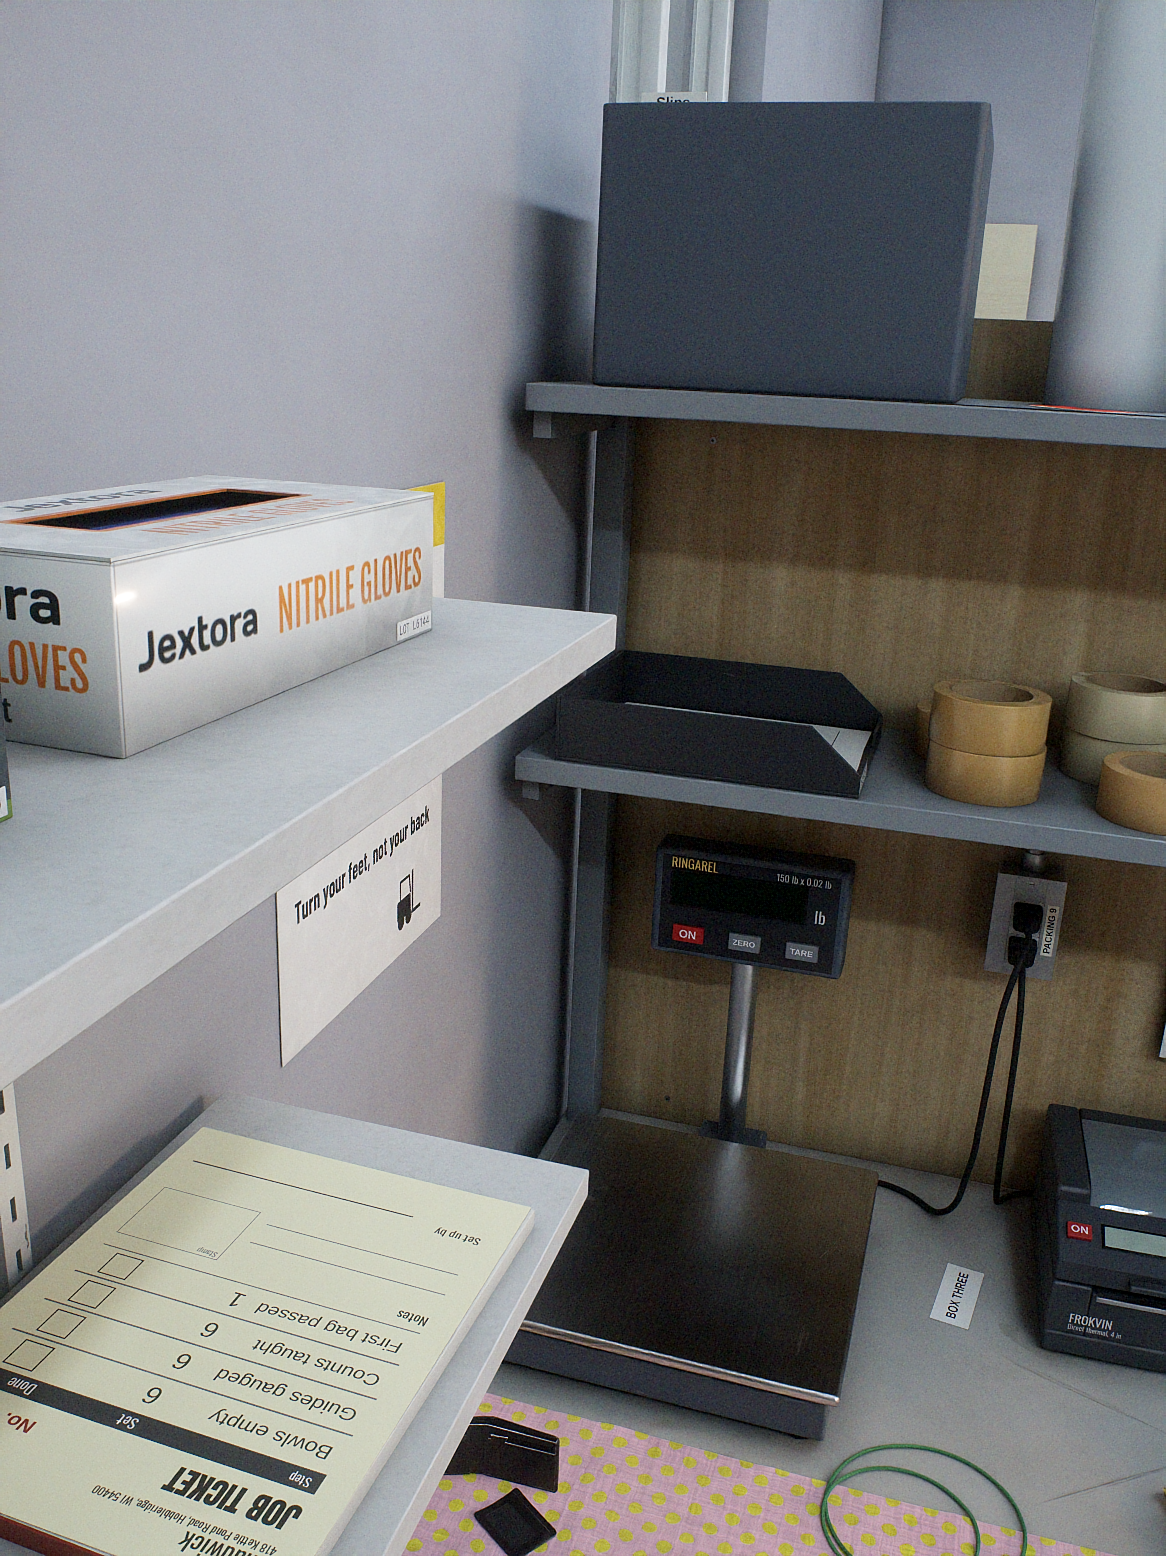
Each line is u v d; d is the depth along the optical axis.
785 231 1.157
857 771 1.334
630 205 1.189
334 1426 0.597
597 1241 1.384
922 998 1.604
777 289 1.173
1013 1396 1.301
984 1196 1.617
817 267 1.158
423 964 1.243
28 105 0.616
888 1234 1.539
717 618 1.547
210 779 0.424
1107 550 1.403
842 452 1.454
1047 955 1.495
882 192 1.126
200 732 0.473
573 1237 1.389
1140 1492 1.192
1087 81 1.196
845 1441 1.240
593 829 1.612
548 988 1.660
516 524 1.332
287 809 0.400
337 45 0.877
